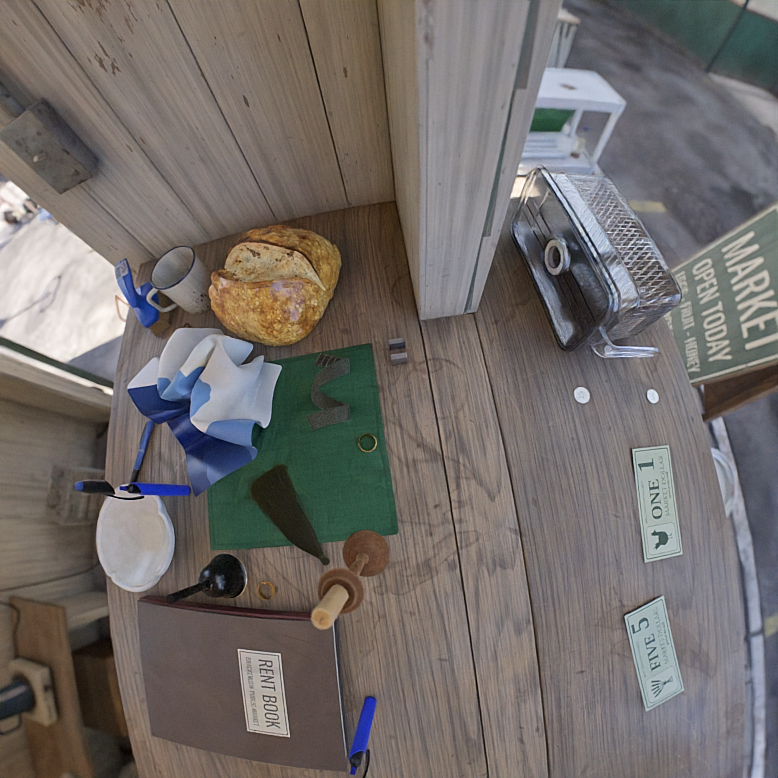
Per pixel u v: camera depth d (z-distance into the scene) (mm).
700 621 306
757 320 651
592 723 283
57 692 658
